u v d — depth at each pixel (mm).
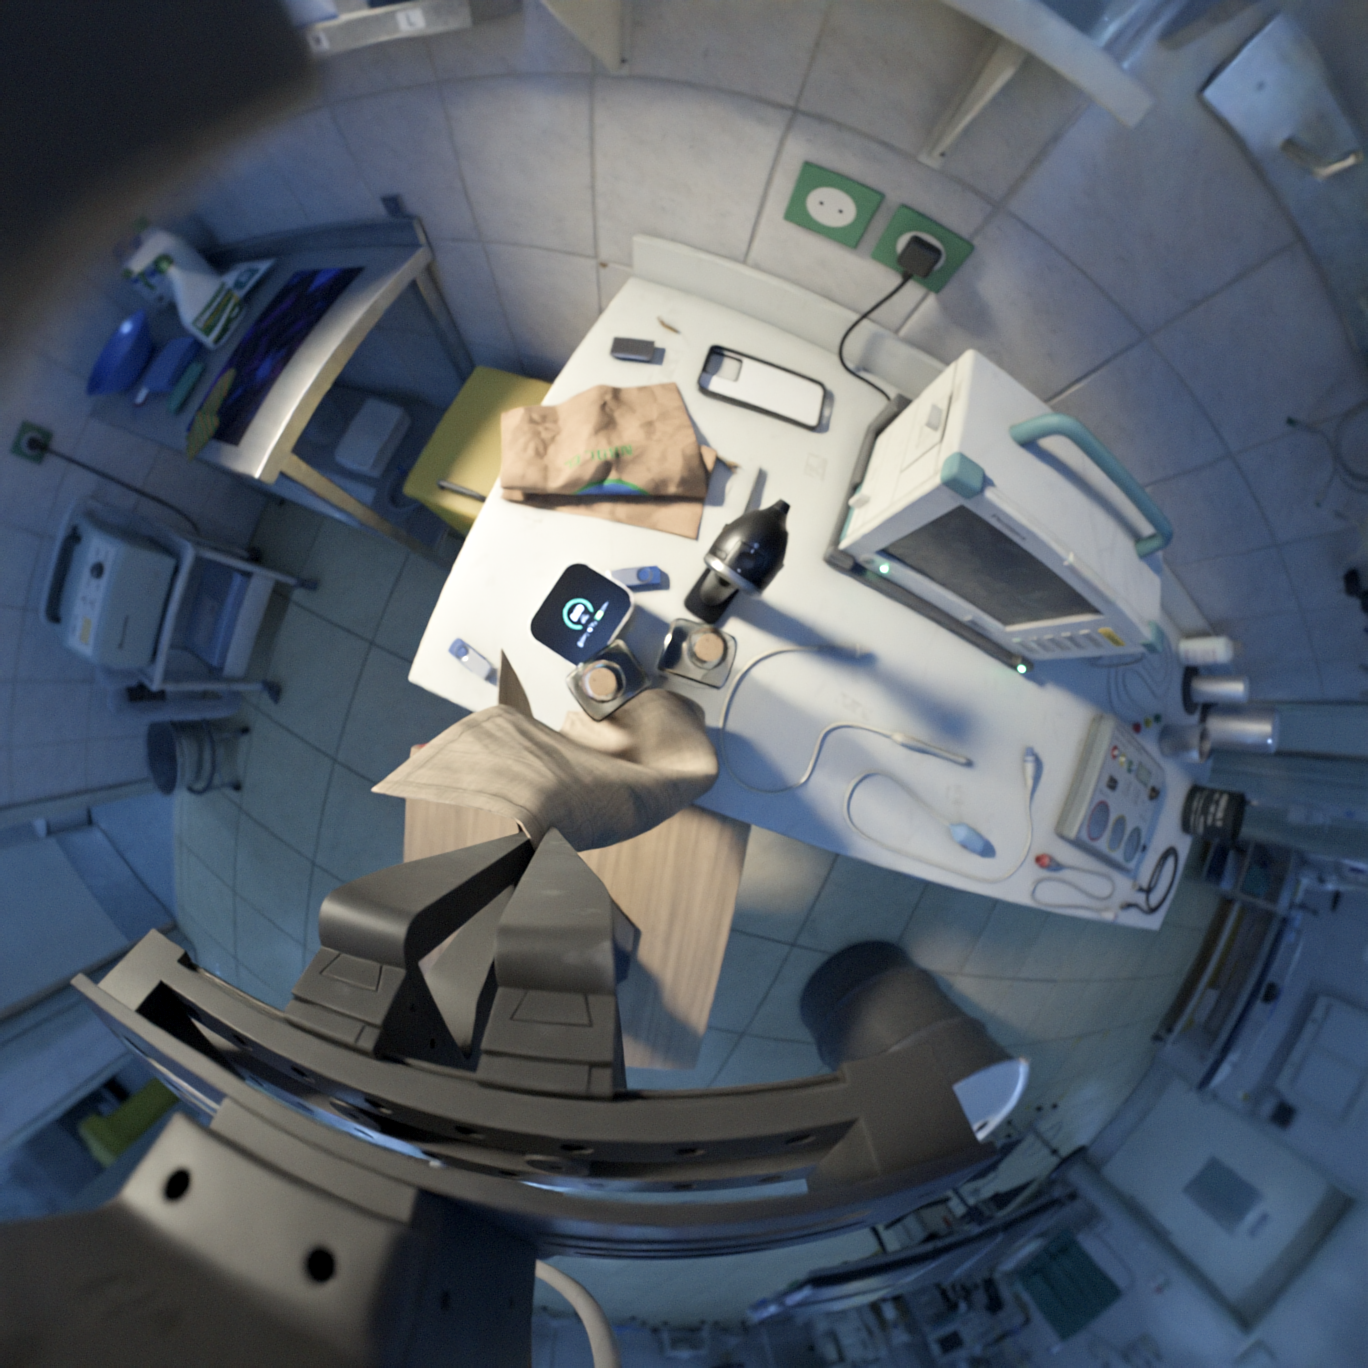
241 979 1115
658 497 460
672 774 281
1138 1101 1641
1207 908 1807
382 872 76
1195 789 557
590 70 155
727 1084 1355
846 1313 1097
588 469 420
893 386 498
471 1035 76
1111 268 179
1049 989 1542
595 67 152
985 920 1483
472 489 716
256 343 391
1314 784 537
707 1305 1287
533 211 376
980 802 499
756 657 466
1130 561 291
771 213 323
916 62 91
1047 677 516
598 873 562
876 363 473
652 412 454
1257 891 1125
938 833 492
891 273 345
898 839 485
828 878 1406
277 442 410
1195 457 289
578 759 213
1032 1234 669
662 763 361
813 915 1399
